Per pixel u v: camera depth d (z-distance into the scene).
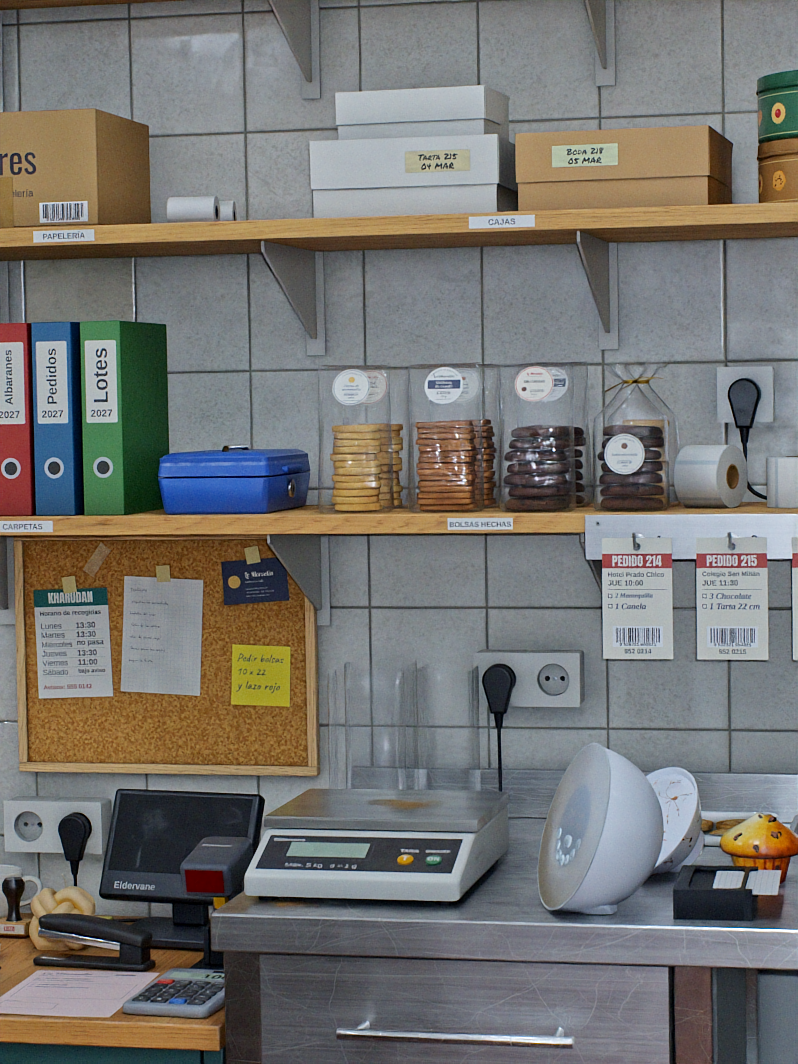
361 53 3.149
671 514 2.821
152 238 2.935
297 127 3.171
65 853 3.226
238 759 3.217
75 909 3.061
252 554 3.197
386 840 2.672
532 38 3.100
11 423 3.017
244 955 2.615
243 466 2.959
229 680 3.214
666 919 2.519
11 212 3.008
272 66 3.174
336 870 2.625
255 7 3.175
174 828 3.122
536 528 2.855
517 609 3.144
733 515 2.802
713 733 3.099
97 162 2.984
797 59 3.033
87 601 3.249
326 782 3.209
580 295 3.105
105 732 3.254
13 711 3.296
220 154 3.195
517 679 3.107
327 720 3.205
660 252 3.081
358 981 2.579
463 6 3.117
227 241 2.939
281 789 3.223
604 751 2.545
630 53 3.075
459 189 2.882
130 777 3.268
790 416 3.058
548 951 2.514
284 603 3.192
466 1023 2.557
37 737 3.275
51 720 3.269
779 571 3.070
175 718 3.232
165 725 3.236
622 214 2.815
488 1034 2.512
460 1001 2.557
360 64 3.151
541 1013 2.539
